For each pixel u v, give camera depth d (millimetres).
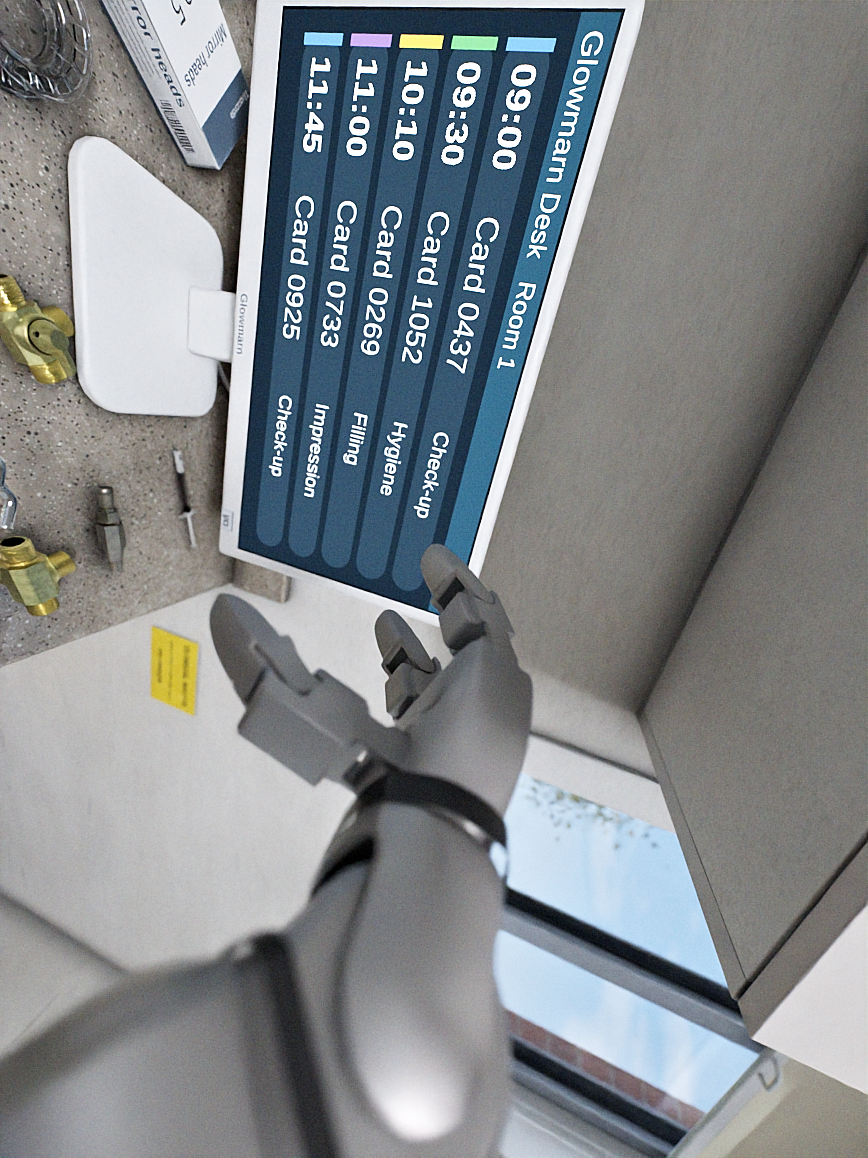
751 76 360
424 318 333
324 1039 77
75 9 290
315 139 322
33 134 289
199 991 69
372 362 353
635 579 492
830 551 287
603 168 404
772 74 356
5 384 316
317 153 324
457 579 233
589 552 499
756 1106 750
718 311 407
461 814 119
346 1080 75
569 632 531
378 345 348
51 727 920
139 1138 55
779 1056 700
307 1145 62
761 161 371
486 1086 86
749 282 395
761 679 316
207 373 467
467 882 107
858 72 342
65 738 915
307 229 341
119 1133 55
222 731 764
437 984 86
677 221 398
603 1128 906
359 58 300
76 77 301
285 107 322
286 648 156
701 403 430
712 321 410
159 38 308
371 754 145
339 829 132
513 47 274
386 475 376
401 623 271
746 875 269
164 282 391
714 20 358
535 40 270
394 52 294
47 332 294
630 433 455
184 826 873
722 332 410
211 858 874
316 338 362
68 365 311
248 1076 65
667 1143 883
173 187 386
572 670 543
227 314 407
